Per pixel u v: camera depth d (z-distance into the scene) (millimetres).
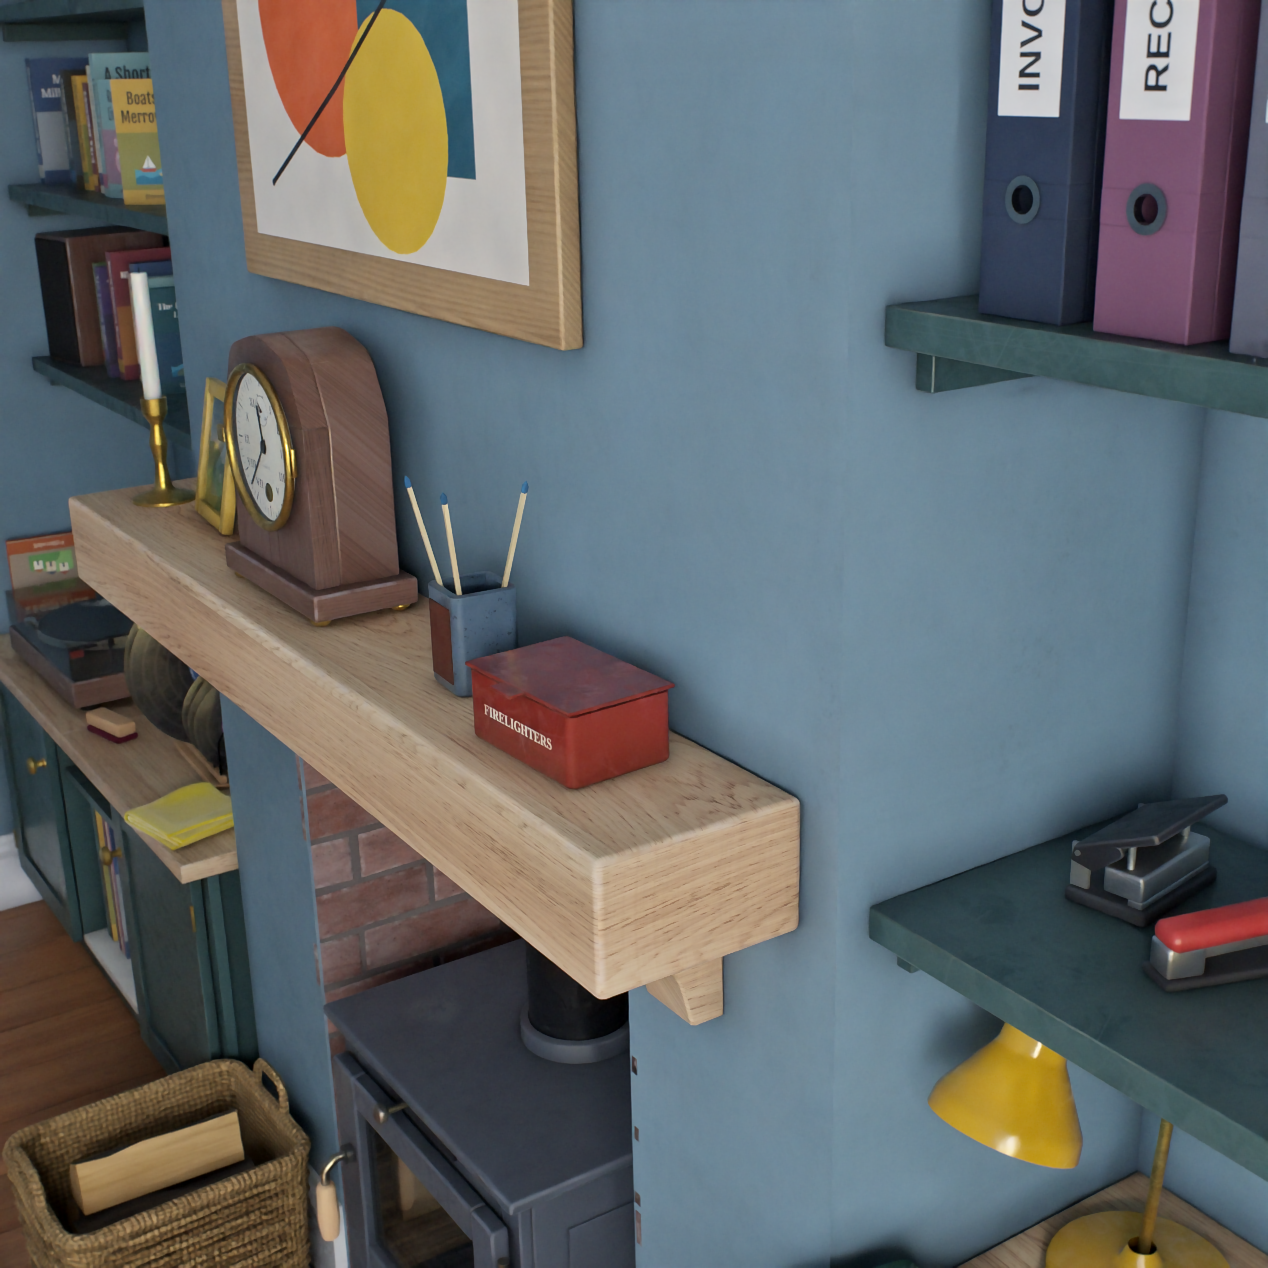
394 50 1564
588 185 1379
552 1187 1823
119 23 3364
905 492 1214
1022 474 1276
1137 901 1267
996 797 1358
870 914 1306
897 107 1118
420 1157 1974
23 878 3726
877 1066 1365
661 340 1336
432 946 2450
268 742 2341
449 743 1412
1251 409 923
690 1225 1589
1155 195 971
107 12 2722
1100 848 1276
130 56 2967
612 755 1327
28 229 3391
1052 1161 1232
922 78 1123
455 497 1699
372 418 1687
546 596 1580
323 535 1690
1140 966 1213
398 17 1545
